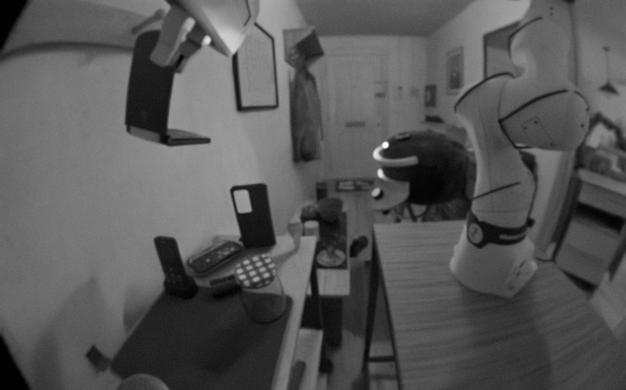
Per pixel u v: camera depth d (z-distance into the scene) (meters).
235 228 0.817
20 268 0.110
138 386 0.172
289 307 0.370
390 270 0.458
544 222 1.115
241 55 0.807
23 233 0.126
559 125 0.200
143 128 0.179
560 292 0.305
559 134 0.206
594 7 0.641
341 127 3.494
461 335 0.289
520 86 0.248
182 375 0.230
